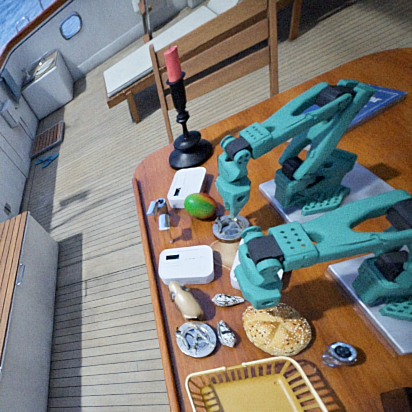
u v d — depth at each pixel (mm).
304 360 427
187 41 1024
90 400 1315
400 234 245
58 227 2200
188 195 625
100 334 1475
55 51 3514
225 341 478
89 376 1382
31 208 2600
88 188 2260
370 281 356
